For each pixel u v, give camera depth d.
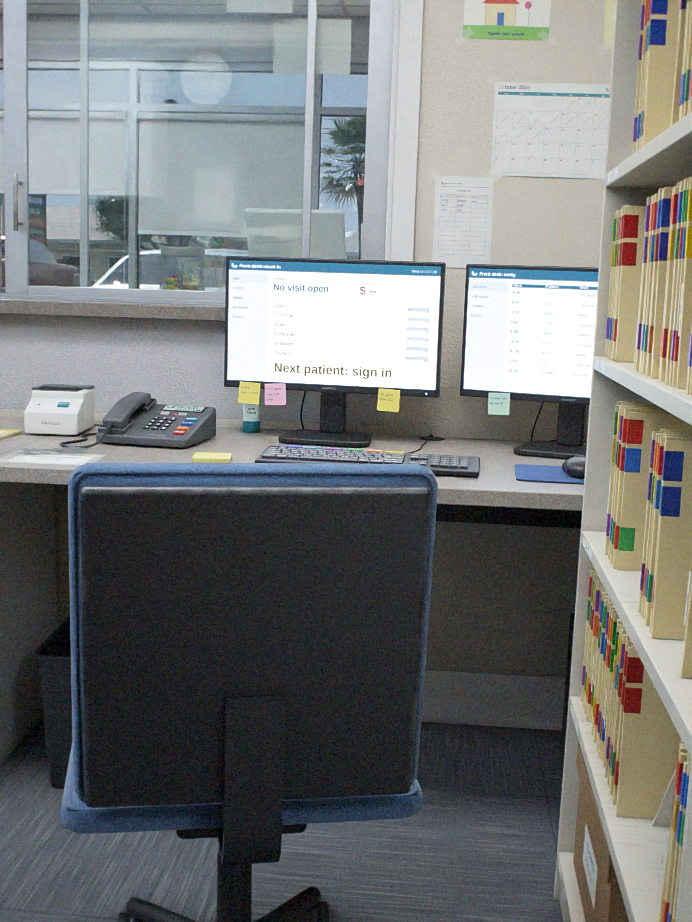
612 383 1.849
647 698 1.473
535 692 2.789
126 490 1.213
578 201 2.600
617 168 1.666
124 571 1.234
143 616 1.252
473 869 2.111
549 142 2.583
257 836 1.322
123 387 2.773
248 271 2.541
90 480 1.231
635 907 1.273
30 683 2.656
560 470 2.245
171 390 2.763
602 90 2.554
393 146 2.618
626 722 1.479
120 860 2.099
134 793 1.306
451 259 2.648
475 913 1.961
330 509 1.257
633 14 1.752
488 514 2.579
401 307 2.491
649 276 1.451
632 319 1.695
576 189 2.596
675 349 1.274
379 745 1.344
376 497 1.262
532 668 2.794
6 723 2.514
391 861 2.132
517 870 2.112
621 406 1.675
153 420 2.462
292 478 1.270
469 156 2.606
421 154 2.616
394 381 2.520
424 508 1.275
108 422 2.402
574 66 2.552
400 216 2.630
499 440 2.686
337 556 1.272
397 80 2.581
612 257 1.797
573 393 2.468
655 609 1.307
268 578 1.265
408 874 2.086
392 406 2.528
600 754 1.679
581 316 2.438
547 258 2.628
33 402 2.529
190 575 1.249
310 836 2.219
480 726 2.809
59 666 2.317
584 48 2.543
